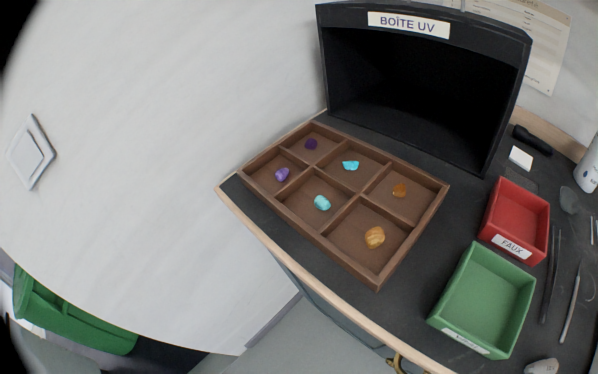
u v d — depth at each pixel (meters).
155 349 0.796
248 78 0.367
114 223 0.257
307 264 0.263
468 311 0.202
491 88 0.402
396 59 0.513
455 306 0.209
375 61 0.494
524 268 0.224
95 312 0.232
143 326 0.360
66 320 0.337
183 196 0.370
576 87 0.259
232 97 0.362
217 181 0.424
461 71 0.426
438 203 0.272
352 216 0.295
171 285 0.413
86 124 0.163
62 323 0.311
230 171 0.440
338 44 0.374
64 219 0.162
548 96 0.330
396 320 0.213
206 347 0.612
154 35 0.190
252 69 0.362
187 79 0.276
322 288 0.246
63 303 0.354
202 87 0.305
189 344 0.531
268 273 0.732
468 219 0.283
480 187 0.317
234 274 0.591
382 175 0.323
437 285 0.232
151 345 0.807
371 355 0.845
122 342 0.674
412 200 0.304
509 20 0.285
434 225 0.283
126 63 0.178
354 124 0.439
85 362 0.426
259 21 0.312
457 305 0.209
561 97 0.304
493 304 0.201
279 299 0.888
